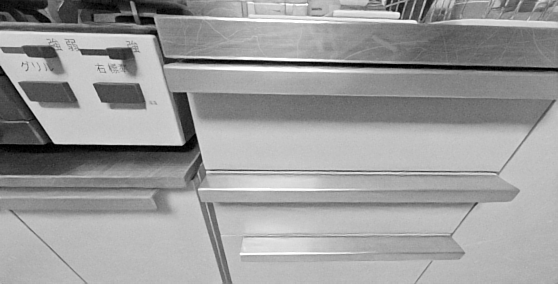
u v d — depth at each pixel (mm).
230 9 590
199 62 190
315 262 392
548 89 182
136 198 243
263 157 256
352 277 427
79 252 356
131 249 355
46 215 303
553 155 265
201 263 384
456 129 240
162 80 223
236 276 413
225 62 195
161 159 276
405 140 247
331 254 318
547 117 235
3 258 360
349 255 320
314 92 179
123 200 244
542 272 435
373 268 409
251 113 223
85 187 256
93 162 265
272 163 261
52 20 576
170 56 171
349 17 225
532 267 422
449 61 178
